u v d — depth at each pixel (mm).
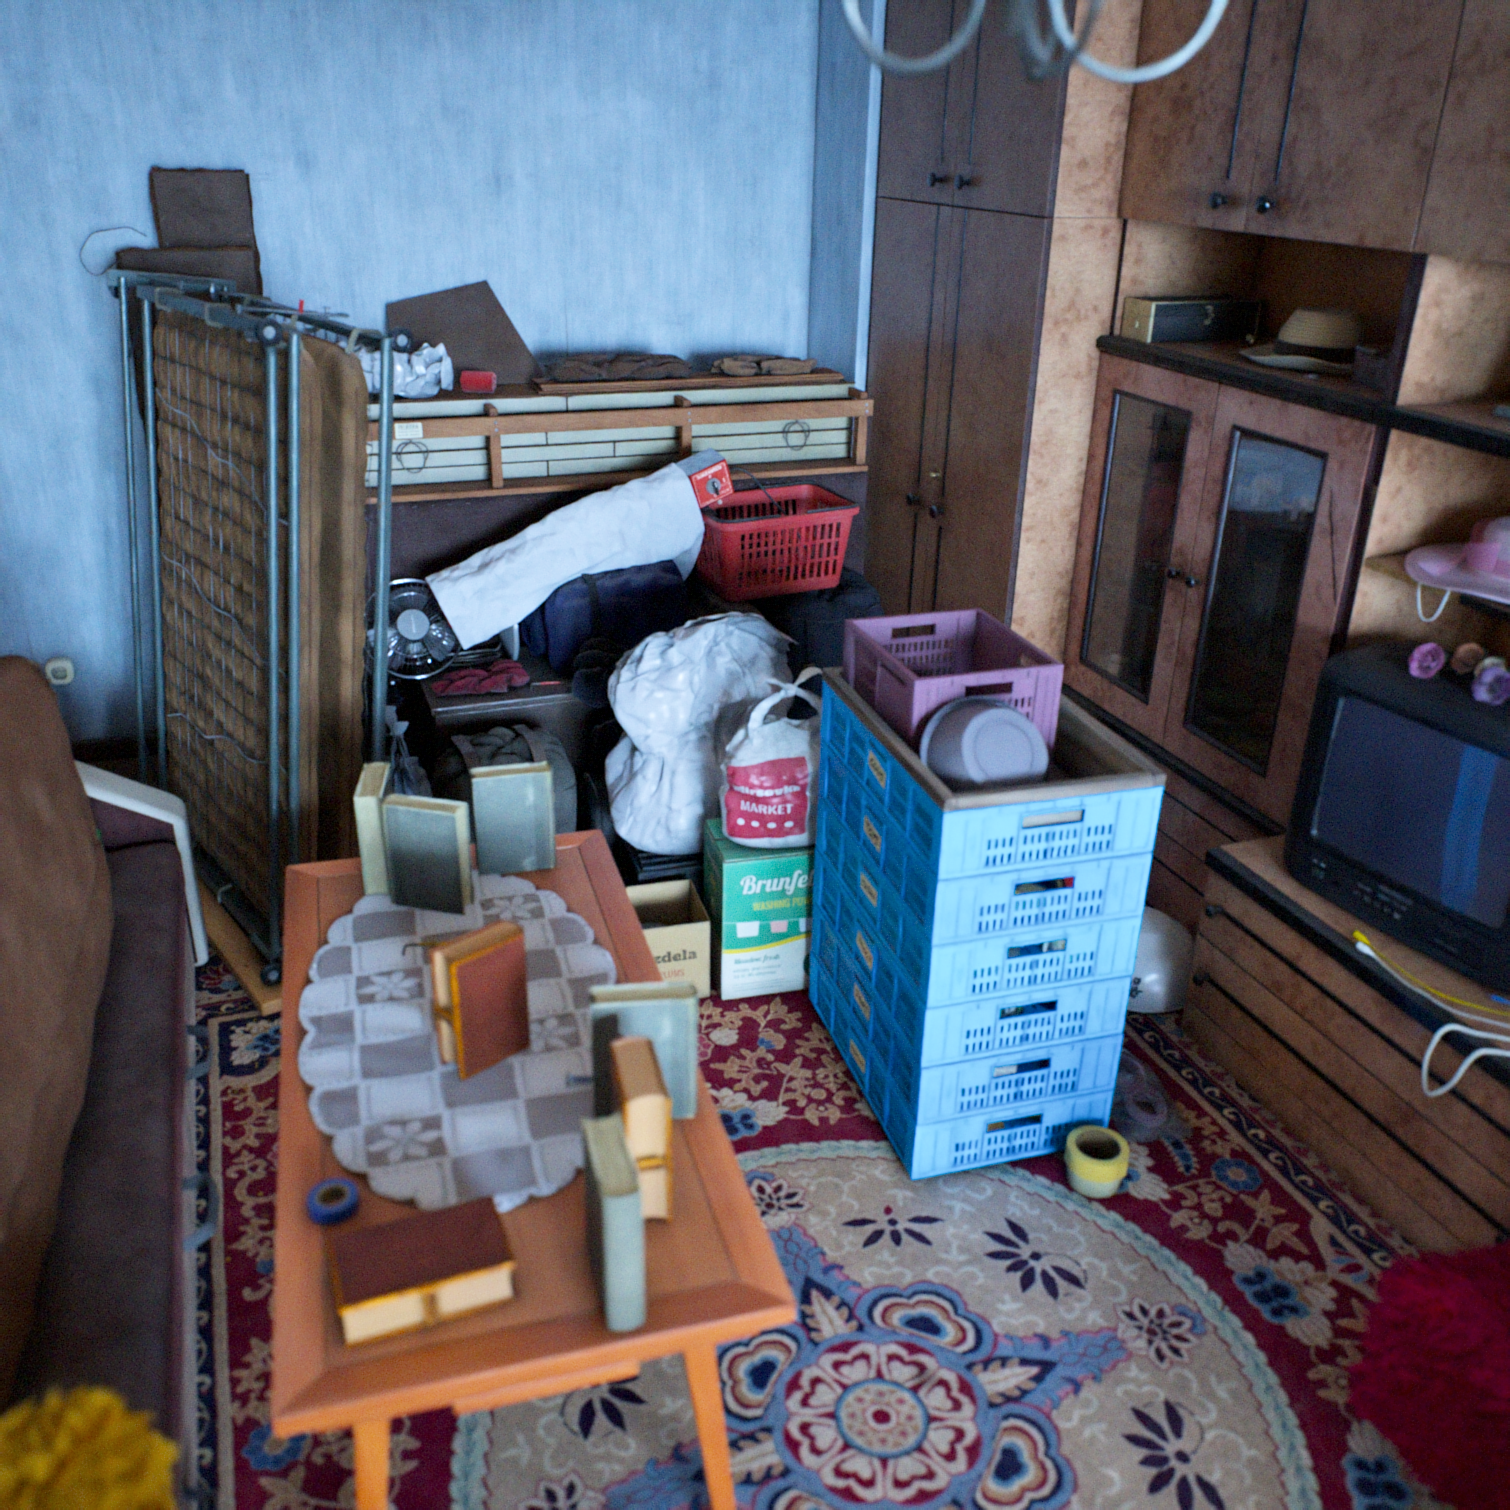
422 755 3819
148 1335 1718
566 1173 1804
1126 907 2396
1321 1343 2213
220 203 3573
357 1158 1823
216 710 3196
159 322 3125
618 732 3408
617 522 3543
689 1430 2039
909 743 2418
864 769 2565
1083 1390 2120
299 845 2895
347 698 2888
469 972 1919
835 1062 2848
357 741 2935
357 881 2487
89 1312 1741
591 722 3575
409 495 3567
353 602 2817
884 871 2512
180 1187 2049
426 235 3843
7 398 3639
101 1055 2219
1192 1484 1977
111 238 3577
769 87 4011
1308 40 2541
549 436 3745
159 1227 1890
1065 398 3288
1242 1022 2775
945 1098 2458
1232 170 2771
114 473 3803
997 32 3173
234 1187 2477
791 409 3839
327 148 3670
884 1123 2633
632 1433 2032
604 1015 1826
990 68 3221
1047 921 2360
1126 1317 2253
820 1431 2043
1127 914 2401
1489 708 2316
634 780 3116
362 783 2411
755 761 2849
